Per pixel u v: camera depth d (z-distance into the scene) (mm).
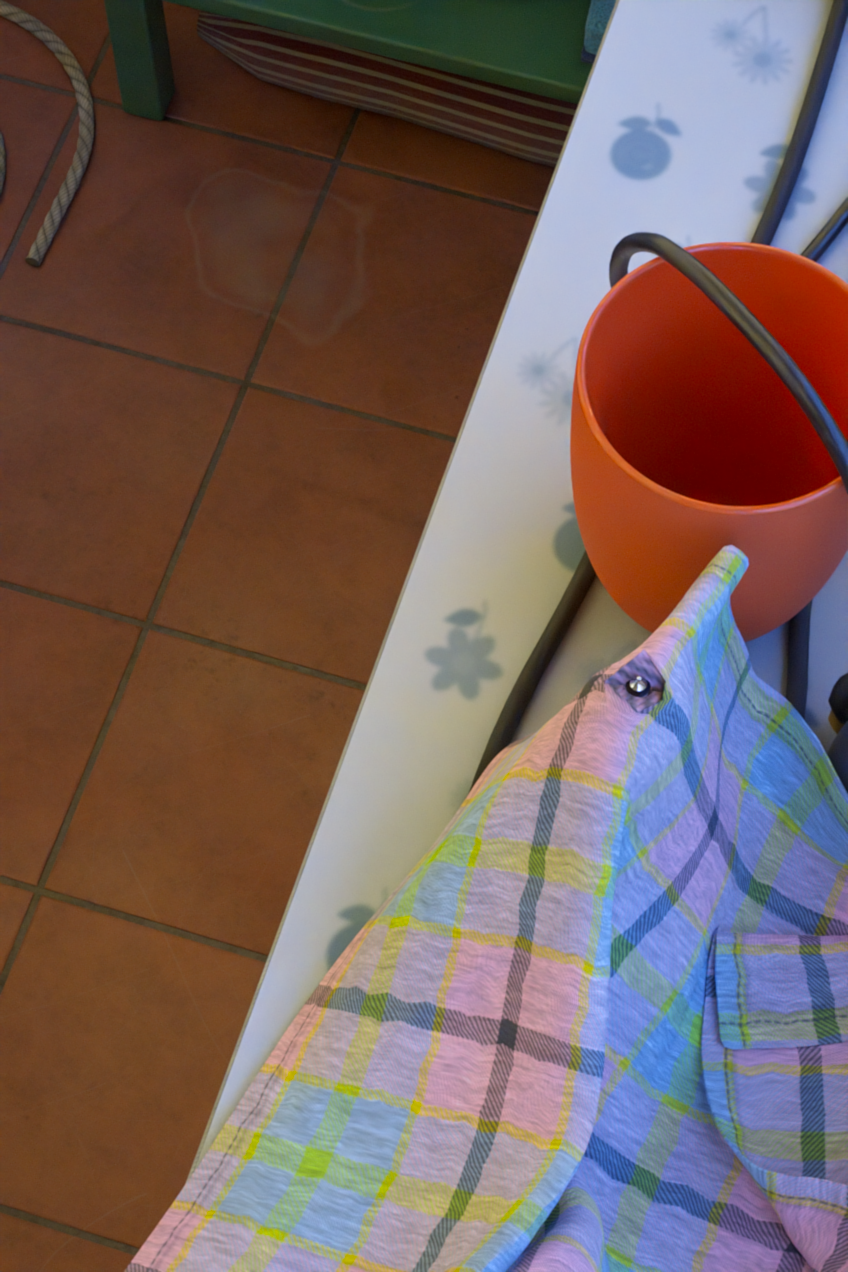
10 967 1735
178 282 1965
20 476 1895
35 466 1898
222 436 1909
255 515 1879
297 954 805
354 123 2029
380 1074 754
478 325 1947
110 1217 1661
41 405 1920
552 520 870
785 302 782
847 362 776
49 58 2057
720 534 744
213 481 1891
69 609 1848
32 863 1765
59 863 1765
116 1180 1672
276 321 1950
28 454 1902
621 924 763
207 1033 1713
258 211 1993
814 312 778
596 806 713
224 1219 747
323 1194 744
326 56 1976
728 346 805
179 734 1805
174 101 2038
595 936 714
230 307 1955
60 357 1938
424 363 1933
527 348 899
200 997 1724
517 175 2005
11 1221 1661
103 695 1819
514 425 886
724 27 958
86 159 2004
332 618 1843
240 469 1895
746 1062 786
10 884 1761
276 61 1990
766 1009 791
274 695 1818
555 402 890
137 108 2022
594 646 850
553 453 881
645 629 852
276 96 2039
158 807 1782
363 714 840
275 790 1787
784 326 789
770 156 933
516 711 834
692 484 854
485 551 865
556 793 724
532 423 886
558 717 735
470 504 873
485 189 2000
